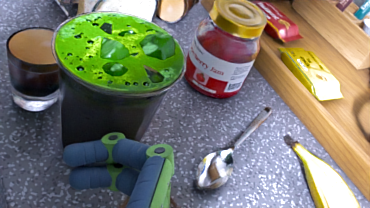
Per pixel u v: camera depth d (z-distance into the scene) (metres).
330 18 0.632
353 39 0.602
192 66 0.435
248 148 0.407
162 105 0.411
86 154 0.246
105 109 0.276
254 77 0.507
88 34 0.295
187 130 0.397
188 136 0.391
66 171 0.317
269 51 0.506
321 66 0.531
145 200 0.196
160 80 0.281
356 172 0.416
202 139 0.394
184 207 0.329
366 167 0.406
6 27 0.418
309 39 0.622
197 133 0.398
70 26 0.296
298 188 0.389
